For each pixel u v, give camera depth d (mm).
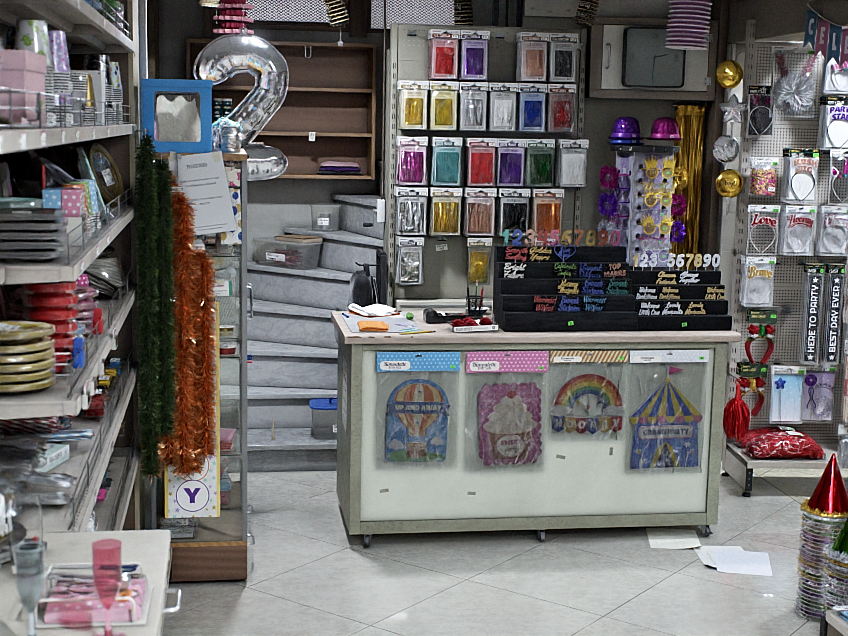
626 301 5522
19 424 3372
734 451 6947
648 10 6705
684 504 5604
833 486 4649
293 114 7568
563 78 6502
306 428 6867
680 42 4893
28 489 3082
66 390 2838
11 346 2733
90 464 3181
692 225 6867
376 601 4803
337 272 7165
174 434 4724
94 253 3101
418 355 5326
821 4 5586
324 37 7533
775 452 6248
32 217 2715
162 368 4596
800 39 6229
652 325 5508
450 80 6541
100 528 3821
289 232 7604
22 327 2874
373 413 5338
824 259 6472
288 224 7666
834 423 6603
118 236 4683
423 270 6668
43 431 3429
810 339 6302
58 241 2746
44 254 2731
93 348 3359
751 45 6294
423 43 6493
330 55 7548
